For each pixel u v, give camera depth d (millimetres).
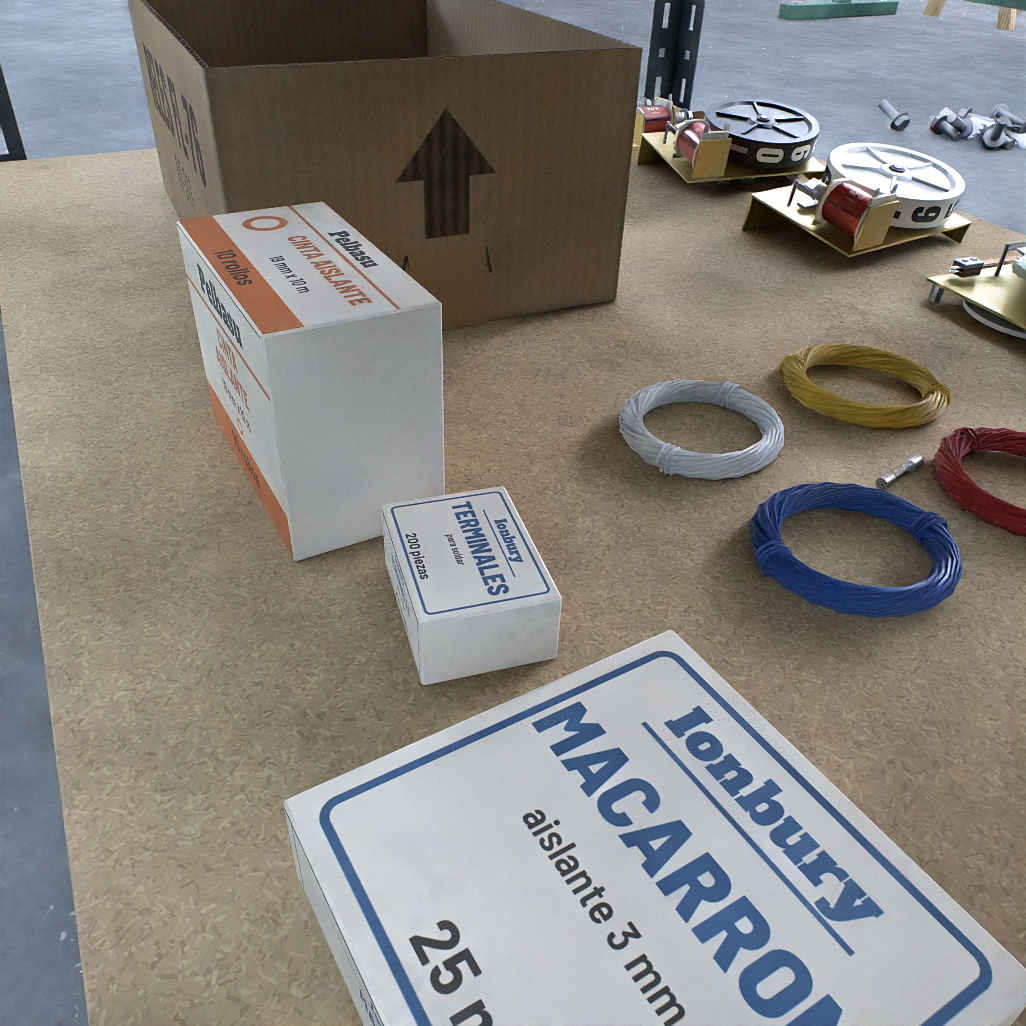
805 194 694
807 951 201
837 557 373
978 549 381
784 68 2108
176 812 265
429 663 302
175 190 656
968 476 427
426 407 350
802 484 396
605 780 237
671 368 508
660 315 567
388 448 351
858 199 619
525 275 542
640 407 452
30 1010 359
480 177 495
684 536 381
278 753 283
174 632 325
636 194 772
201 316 398
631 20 2667
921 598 340
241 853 255
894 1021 190
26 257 611
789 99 1826
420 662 302
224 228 383
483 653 307
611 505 398
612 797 233
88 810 264
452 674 308
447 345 523
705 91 1863
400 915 205
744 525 389
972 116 1656
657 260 646
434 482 373
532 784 235
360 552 366
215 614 333
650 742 248
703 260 649
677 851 221
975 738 297
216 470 410
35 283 576
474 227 510
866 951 202
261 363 311
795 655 326
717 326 556
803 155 779
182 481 402
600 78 493
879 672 320
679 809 230
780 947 202
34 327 524
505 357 512
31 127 1457
